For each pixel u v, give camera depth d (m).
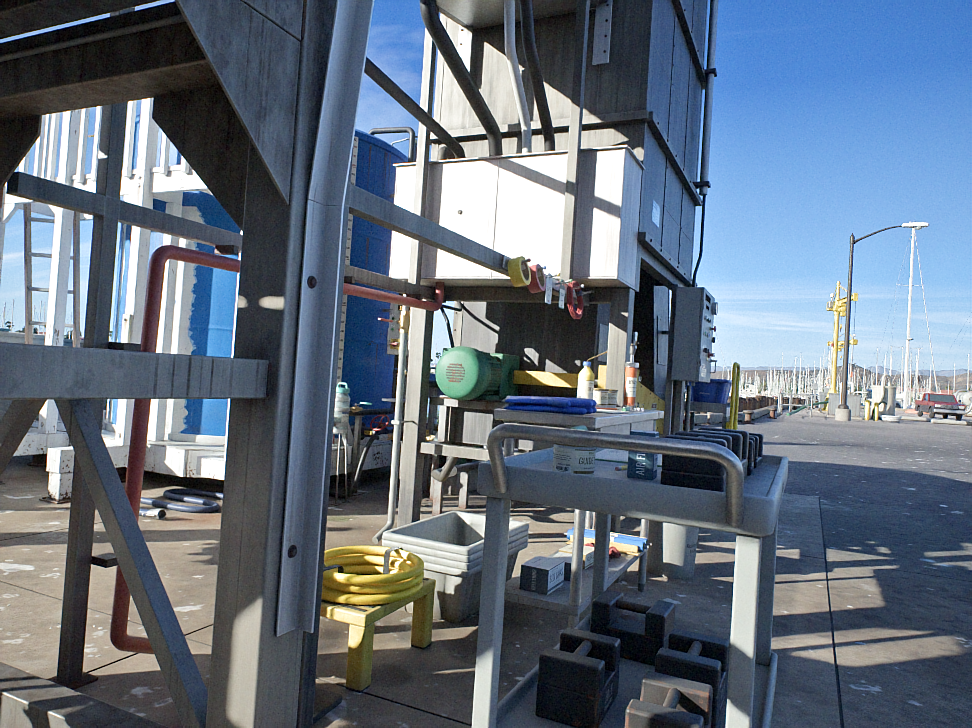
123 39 1.468
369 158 5.756
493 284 3.807
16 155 1.770
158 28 1.423
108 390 0.962
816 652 2.702
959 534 5.384
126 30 1.443
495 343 4.371
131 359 0.992
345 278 3.092
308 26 1.258
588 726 1.481
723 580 3.640
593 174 3.390
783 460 1.829
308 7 1.257
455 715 2.018
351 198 1.749
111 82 1.501
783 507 6.121
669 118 4.218
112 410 5.613
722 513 1.174
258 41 1.160
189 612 2.690
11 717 1.528
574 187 3.344
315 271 1.296
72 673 2.045
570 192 3.351
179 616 2.642
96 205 2.041
